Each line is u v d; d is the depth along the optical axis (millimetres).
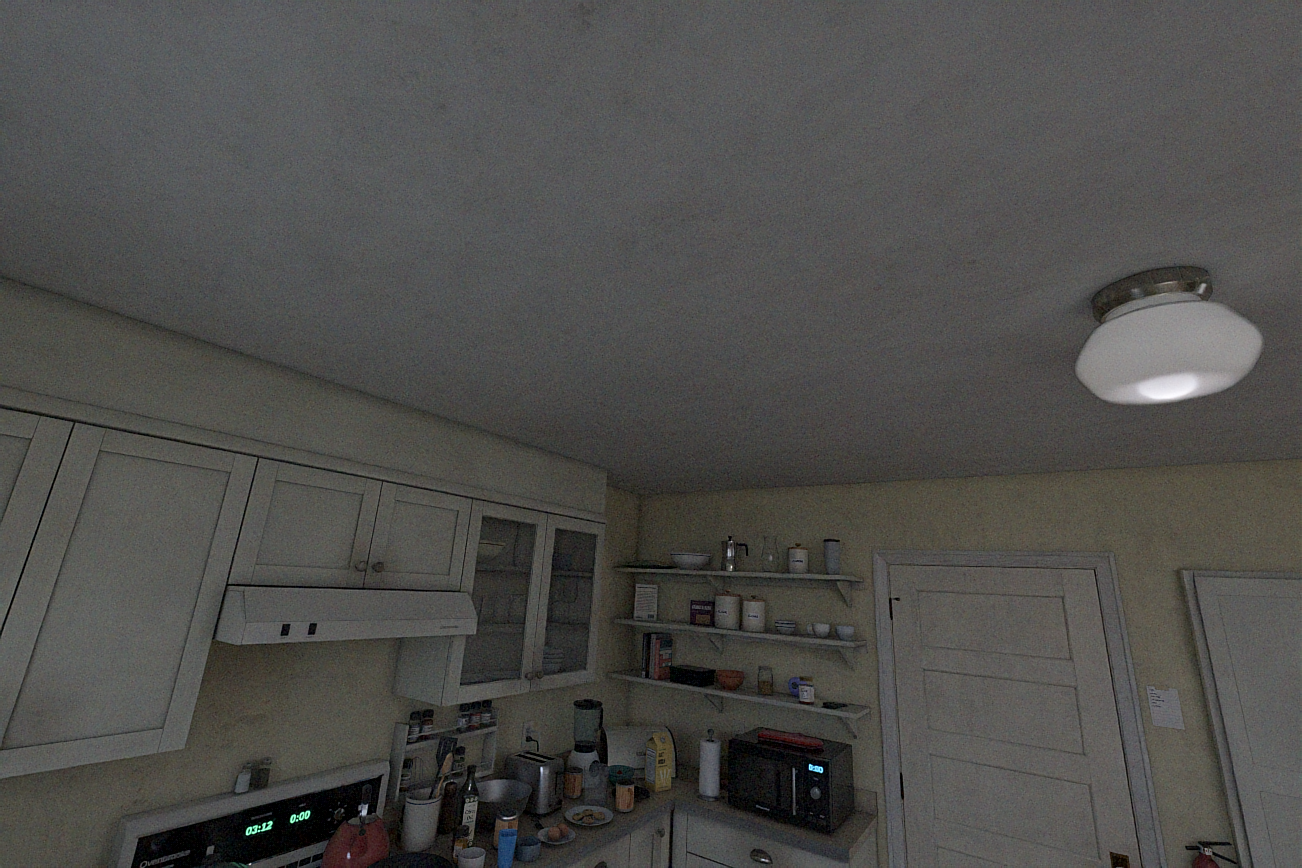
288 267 1145
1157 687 2148
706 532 3408
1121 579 2289
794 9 586
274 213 973
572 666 2763
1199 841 1964
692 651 3261
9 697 1180
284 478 1664
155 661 1385
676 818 2600
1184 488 2253
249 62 683
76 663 1272
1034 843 2239
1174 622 2170
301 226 1005
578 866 2084
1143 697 2165
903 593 2724
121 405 1390
